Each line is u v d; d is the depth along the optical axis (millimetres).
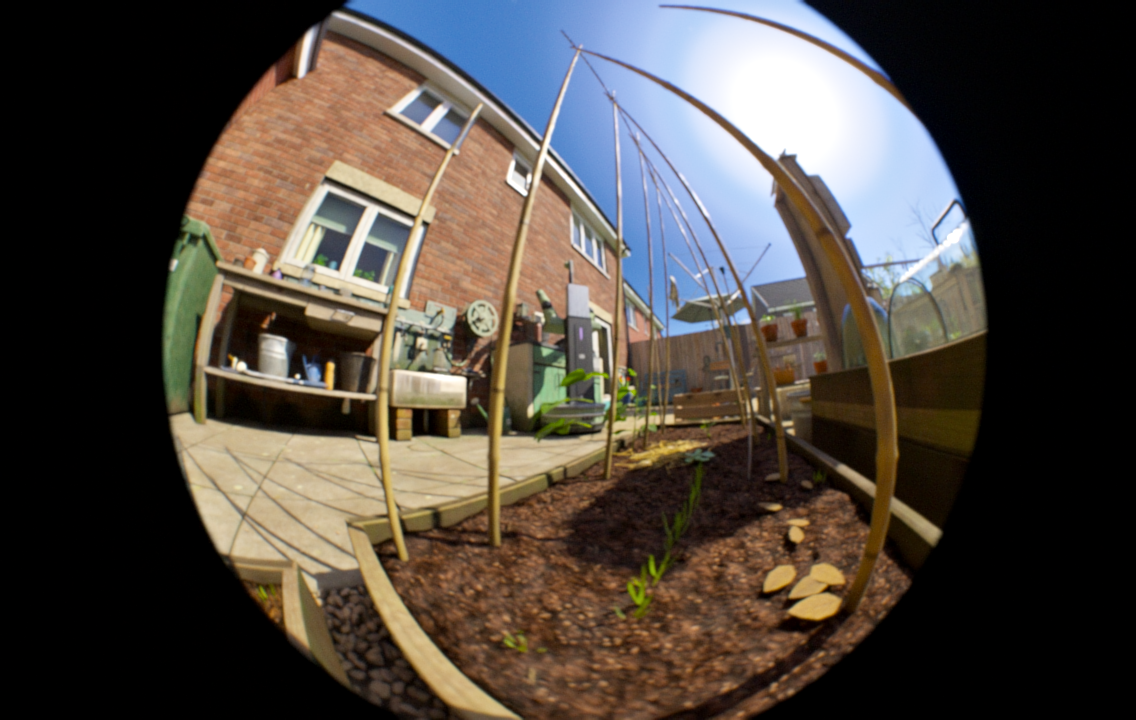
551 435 1863
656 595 123
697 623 77
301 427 866
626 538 237
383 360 185
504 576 156
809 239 863
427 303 1914
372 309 1085
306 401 905
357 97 836
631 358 6478
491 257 2702
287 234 742
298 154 582
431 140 1875
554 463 1029
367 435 1162
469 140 2406
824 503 149
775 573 90
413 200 1779
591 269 5205
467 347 2233
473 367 2305
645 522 272
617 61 242
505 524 266
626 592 134
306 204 847
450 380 1586
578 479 486
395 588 93
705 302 4830
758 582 94
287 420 738
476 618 91
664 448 678
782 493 231
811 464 280
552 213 4112
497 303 2714
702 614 85
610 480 470
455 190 2248
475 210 2517
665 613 97
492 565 169
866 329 66
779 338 4302
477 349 2383
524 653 63
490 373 2489
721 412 1259
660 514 286
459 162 2284
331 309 872
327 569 111
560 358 2629
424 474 713
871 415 225
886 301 2383
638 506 324
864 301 66
